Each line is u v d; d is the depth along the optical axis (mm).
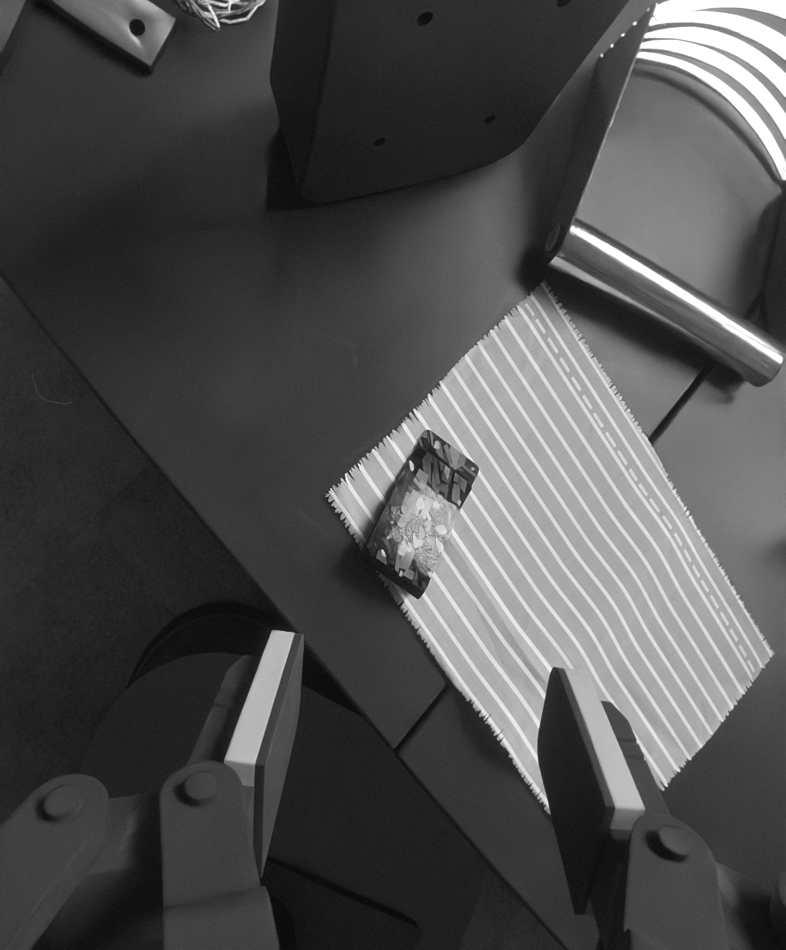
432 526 212
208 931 62
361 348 217
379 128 178
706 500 246
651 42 237
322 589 209
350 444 214
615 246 221
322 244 216
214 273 207
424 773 214
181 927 62
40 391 869
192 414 203
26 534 855
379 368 218
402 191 224
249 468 206
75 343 196
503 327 229
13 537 851
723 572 247
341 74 148
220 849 77
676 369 246
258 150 212
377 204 221
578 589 228
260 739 97
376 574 214
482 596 221
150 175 204
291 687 116
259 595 923
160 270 203
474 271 228
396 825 652
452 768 217
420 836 657
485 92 178
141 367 200
